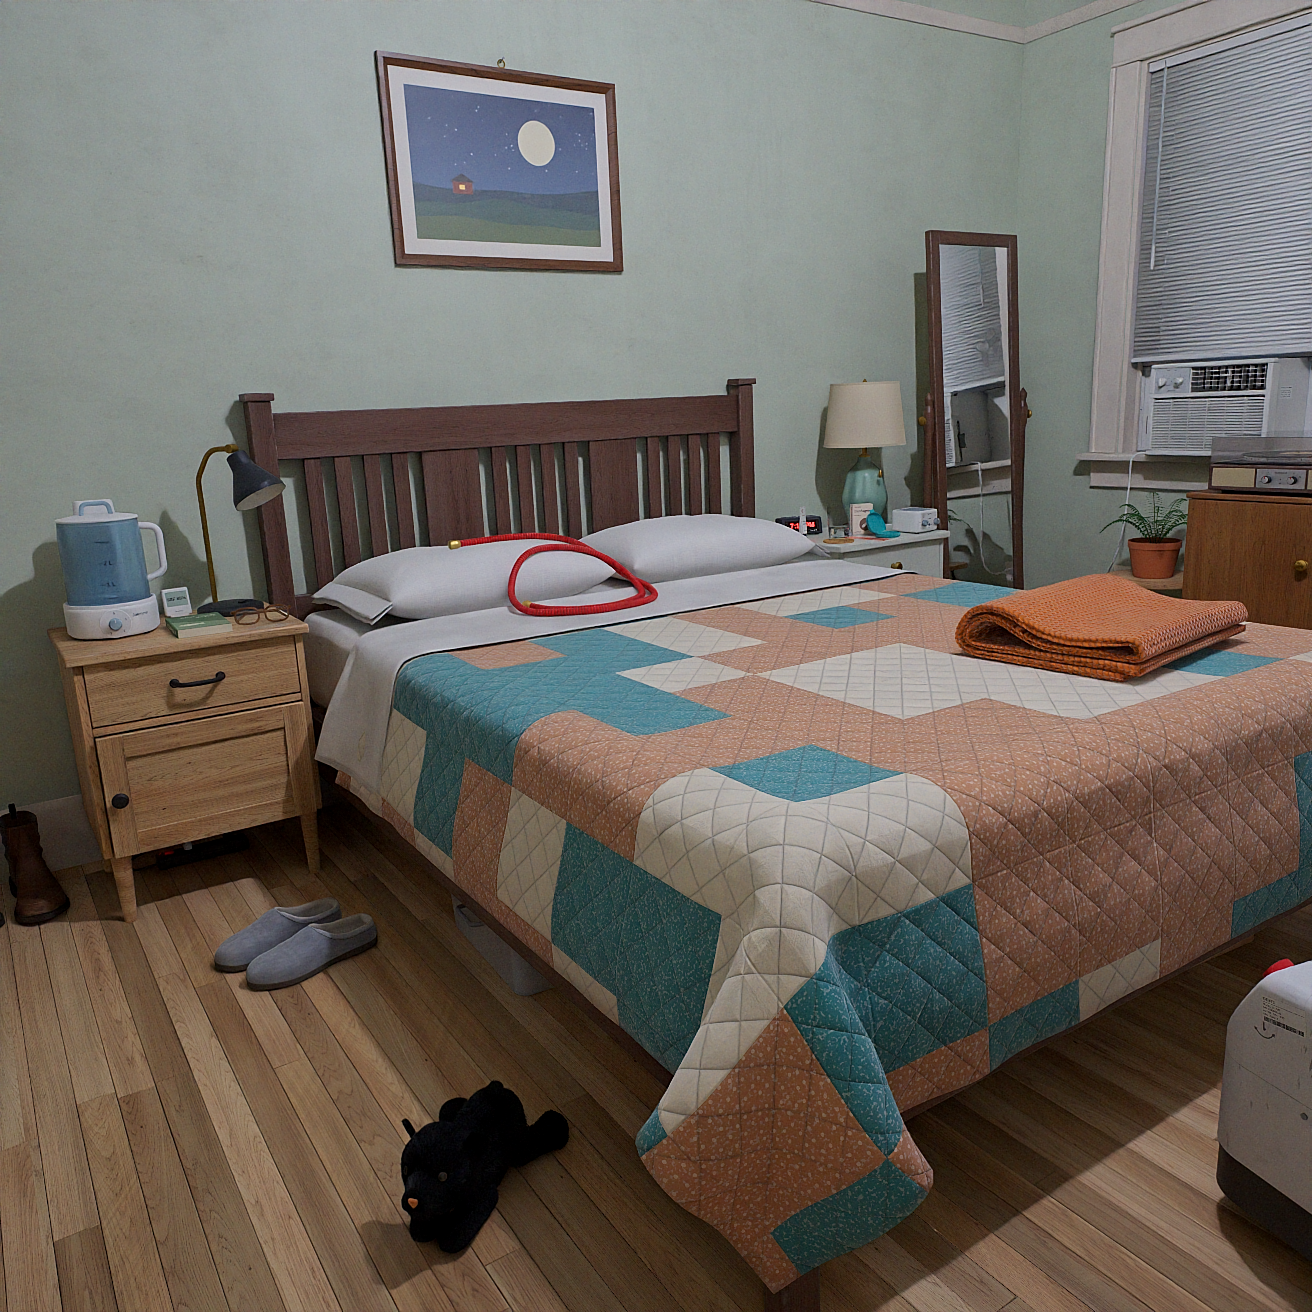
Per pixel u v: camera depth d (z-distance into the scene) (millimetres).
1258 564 3226
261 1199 1557
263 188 2737
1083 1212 1467
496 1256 1433
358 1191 1562
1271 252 3494
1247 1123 1376
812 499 3909
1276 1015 1317
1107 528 4119
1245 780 1698
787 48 3524
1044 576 4391
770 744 1599
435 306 3028
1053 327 4176
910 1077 1326
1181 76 3648
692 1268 1399
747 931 1232
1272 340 3536
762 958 1200
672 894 1375
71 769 2721
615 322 3347
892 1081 1310
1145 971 1583
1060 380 4187
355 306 2909
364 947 2246
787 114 3567
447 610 2633
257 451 2762
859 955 1279
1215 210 3623
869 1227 1179
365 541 3031
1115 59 3790
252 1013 2037
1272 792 1736
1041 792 1441
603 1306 1347
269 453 2779
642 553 2939
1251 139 3491
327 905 2381
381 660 2300
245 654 2462
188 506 2765
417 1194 1391
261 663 2485
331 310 2877
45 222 2500
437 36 2910
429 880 2572
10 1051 1954
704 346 3542
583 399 3331
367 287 2918
